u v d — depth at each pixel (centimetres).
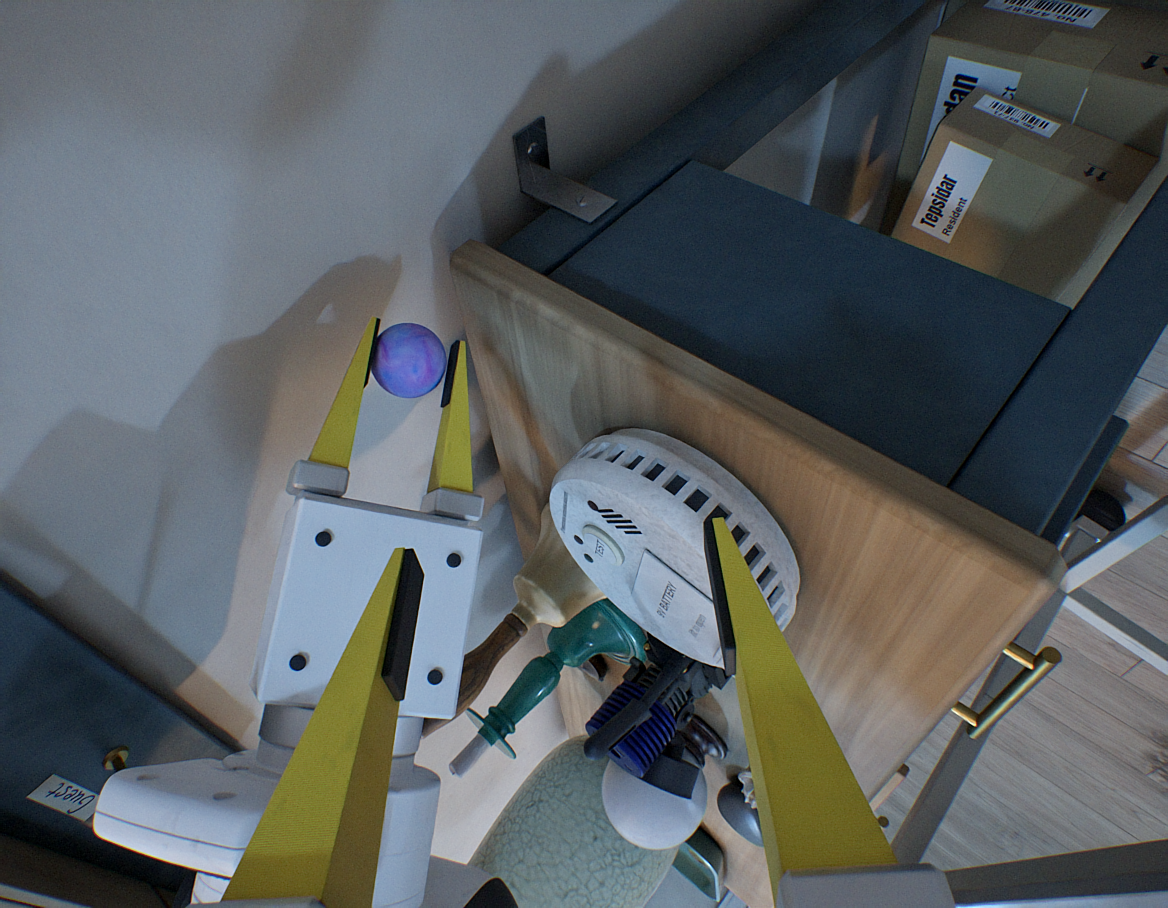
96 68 26.4
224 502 40.2
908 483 29.9
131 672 41.0
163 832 24.5
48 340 29.5
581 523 40.6
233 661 46.9
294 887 12.0
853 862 11.2
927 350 36.4
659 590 38.6
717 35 53.2
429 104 37.7
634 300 40.0
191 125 29.7
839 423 34.2
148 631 40.5
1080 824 183.0
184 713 45.2
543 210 48.2
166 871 50.1
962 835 228.1
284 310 37.1
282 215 34.5
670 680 45.2
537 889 61.5
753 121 50.9
